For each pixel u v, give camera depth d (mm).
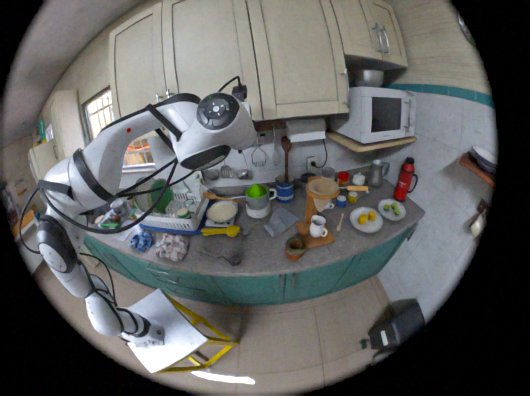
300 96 567
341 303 625
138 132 262
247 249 601
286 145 916
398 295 315
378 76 502
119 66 532
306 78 543
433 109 354
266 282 590
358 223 580
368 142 545
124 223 767
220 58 533
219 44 514
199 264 527
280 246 591
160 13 447
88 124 1019
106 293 162
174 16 465
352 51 479
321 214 731
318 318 568
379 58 468
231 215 815
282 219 737
